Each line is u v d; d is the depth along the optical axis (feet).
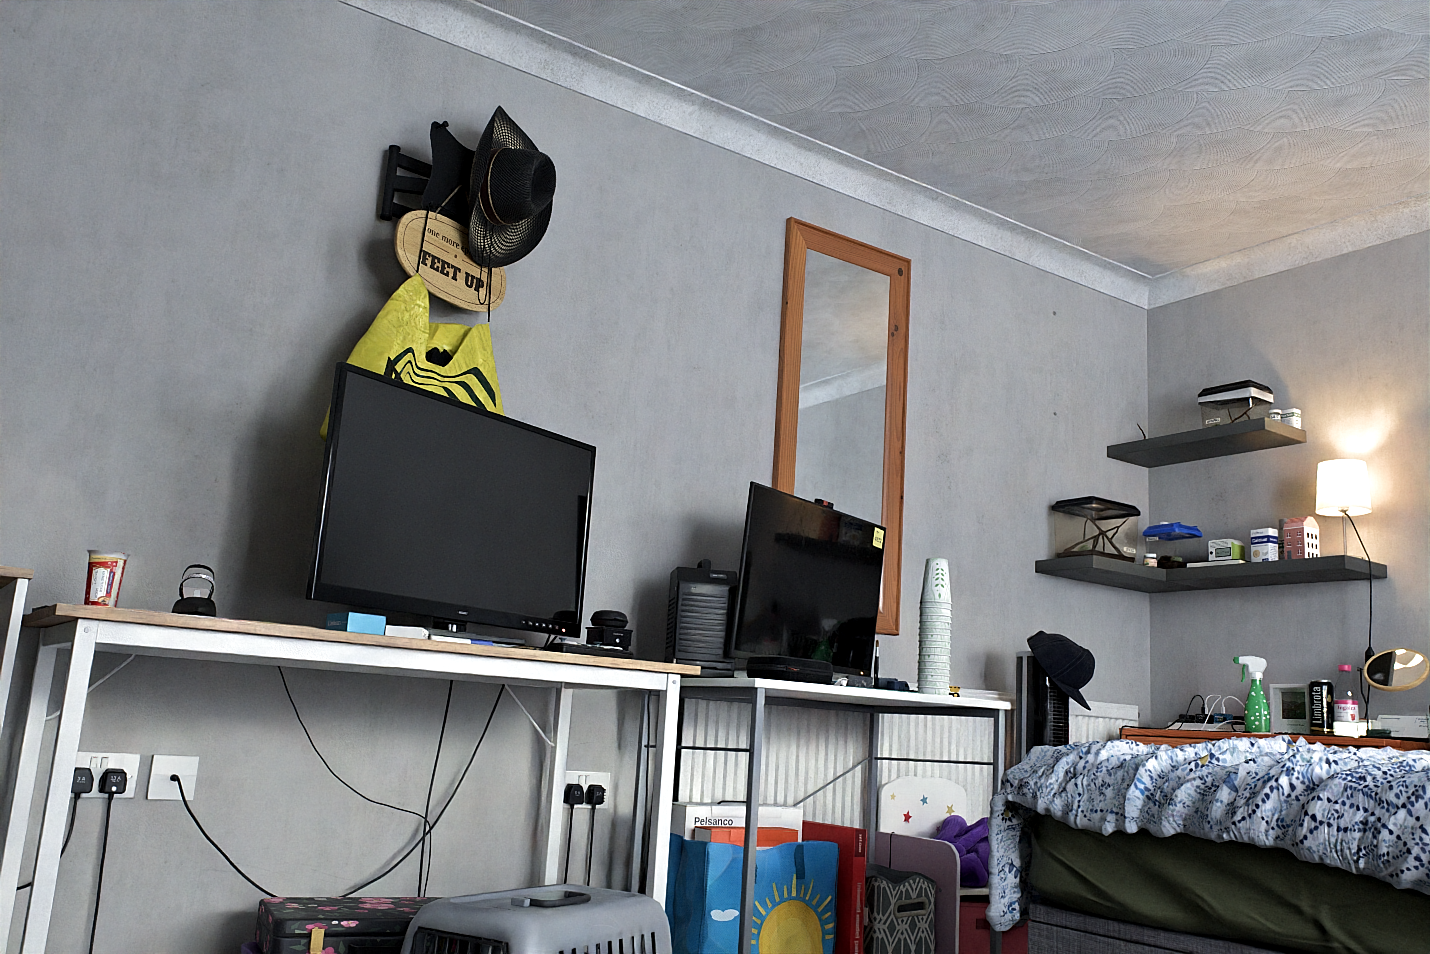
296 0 9.307
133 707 8.035
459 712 9.298
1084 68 10.269
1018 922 7.148
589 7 9.850
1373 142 11.171
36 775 7.674
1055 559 12.963
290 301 8.976
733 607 9.565
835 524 10.531
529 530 8.812
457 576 8.223
